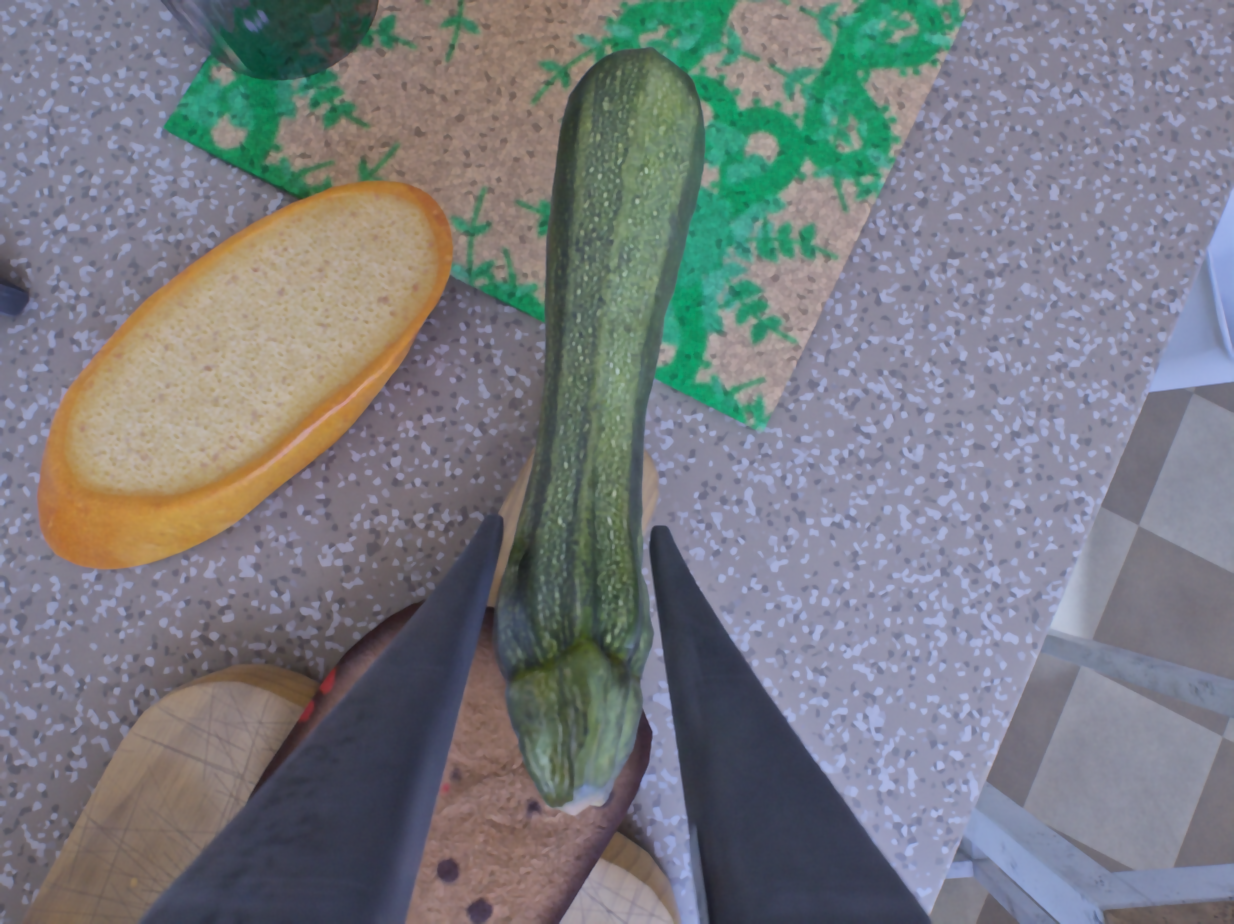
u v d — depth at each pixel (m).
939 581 0.179
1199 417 1.131
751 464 0.181
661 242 0.130
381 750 0.060
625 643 0.103
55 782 0.167
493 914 0.138
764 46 0.191
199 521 0.164
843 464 0.182
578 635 0.099
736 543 0.179
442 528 0.177
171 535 0.165
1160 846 1.054
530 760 0.093
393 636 0.144
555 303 0.129
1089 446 0.185
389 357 0.160
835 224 0.186
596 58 0.189
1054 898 0.291
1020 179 0.193
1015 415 0.185
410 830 0.056
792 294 0.183
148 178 0.185
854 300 0.187
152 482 0.156
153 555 0.170
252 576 0.174
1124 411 0.186
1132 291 0.190
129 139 0.186
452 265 0.181
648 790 0.171
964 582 0.180
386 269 0.163
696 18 0.191
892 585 0.179
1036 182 0.193
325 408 0.159
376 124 0.185
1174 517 1.112
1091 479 0.184
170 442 0.157
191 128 0.183
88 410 0.157
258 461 0.157
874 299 0.187
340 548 0.176
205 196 0.185
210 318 0.160
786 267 0.184
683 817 0.171
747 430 0.182
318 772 0.057
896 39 0.192
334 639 0.173
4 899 0.164
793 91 0.190
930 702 0.176
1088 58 0.197
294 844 0.050
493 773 0.140
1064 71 0.197
